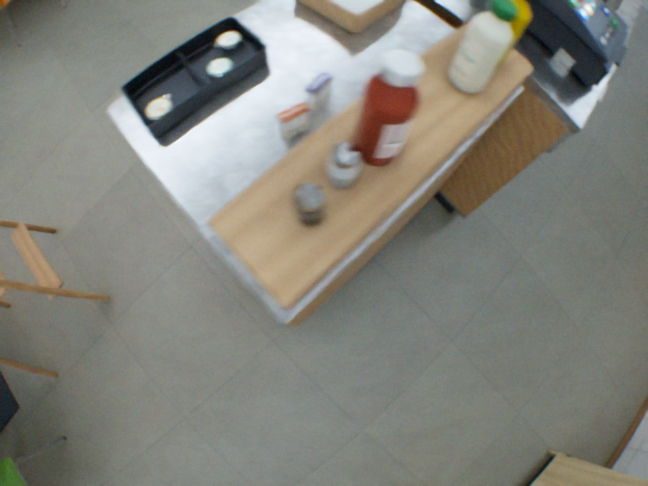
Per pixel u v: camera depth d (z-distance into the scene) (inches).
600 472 33.72
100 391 53.44
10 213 60.66
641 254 60.41
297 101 25.99
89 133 64.73
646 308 57.50
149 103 25.83
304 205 17.48
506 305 57.96
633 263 59.90
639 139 67.89
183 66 26.66
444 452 52.17
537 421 52.94
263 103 25.93
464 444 52.43
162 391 54.03
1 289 35.24
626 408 52.31
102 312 56.71
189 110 25.24
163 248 59.48
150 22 72.04
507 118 34.17
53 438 50.37
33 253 46.26
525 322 57.26
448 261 59.62
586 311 57.60
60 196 61.53
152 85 26.25
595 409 52.82
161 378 54.54
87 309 56.72
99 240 59.62
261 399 54.27
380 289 58.47
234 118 25.63
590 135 66.84
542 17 26.02
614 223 61.92
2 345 54.06
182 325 56.67
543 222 61.52
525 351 56.07
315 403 54.26
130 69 68.45
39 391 52.50
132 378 54.31
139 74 24.76
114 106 26.02
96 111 65.98
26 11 78.21
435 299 58.17
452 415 53.72
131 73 68.16
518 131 34.12
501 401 54.09
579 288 58.64
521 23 18.30
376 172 21.16
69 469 49.00
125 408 52.99
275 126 25.48
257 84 26.34
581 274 59.28
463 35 24.11
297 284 19.66
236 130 25.39
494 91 22.87
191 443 52.11
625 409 52.27
